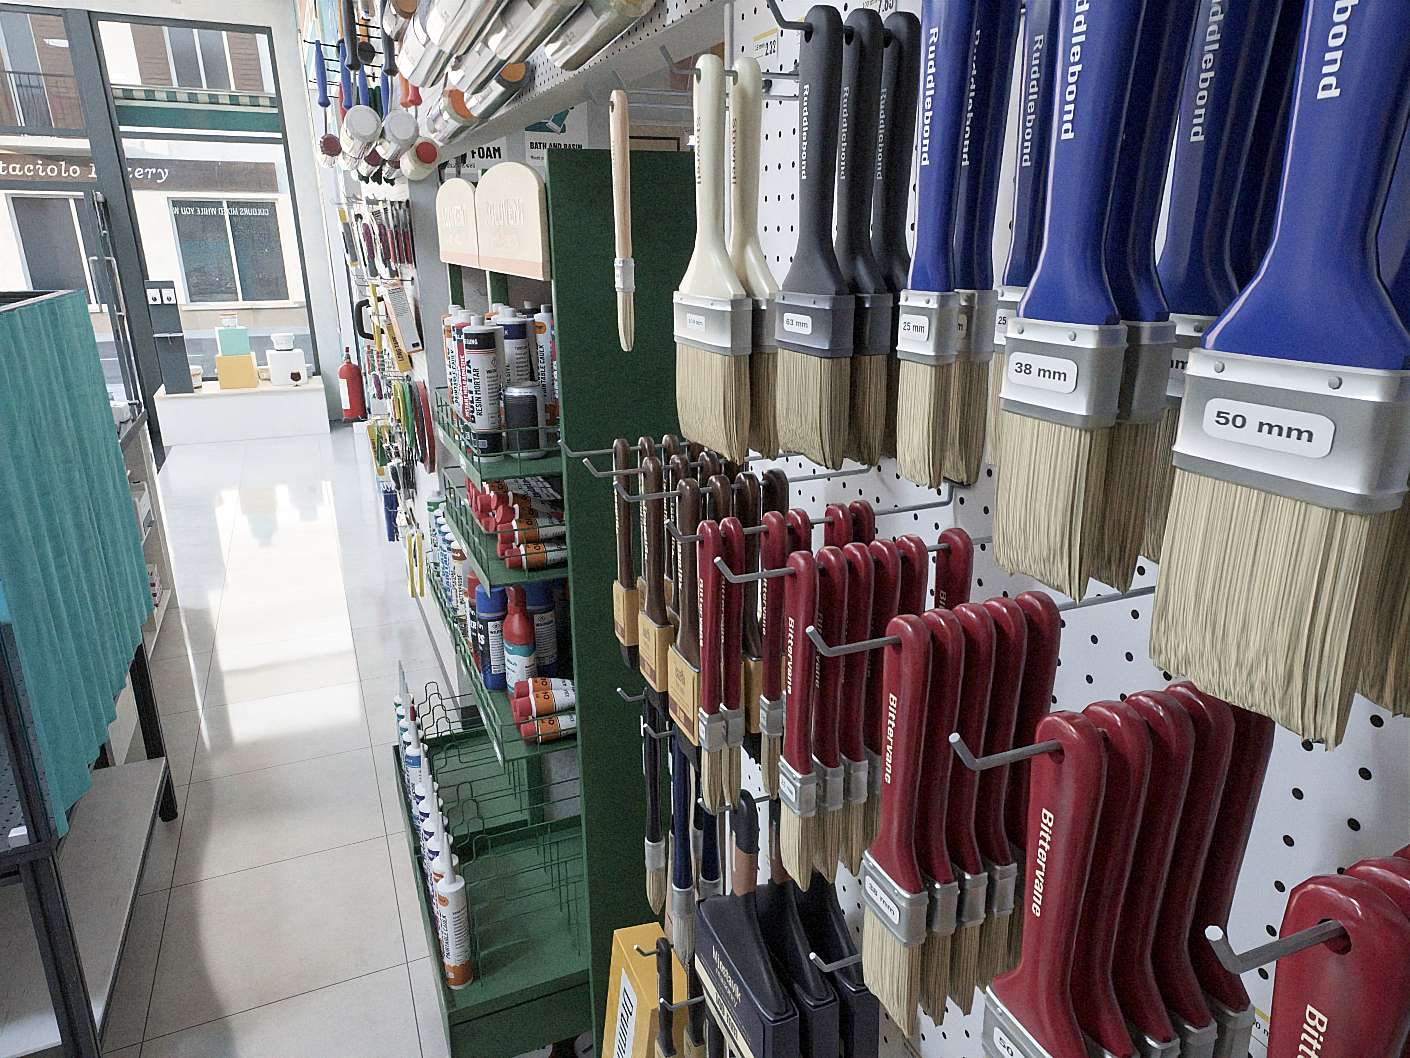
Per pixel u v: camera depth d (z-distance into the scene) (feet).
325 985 8.088
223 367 28.838
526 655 5.701
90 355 8.662
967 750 1.061
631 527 2.686
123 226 28.587
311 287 30.938
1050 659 1.481
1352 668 0.736
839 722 1.805
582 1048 6.804
